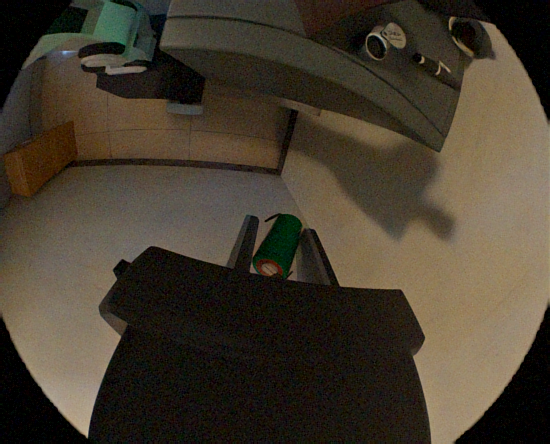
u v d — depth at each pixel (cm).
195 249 48.0
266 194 84.8
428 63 8.7
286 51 9.5
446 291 18.4
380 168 36.9
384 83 11.9
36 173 28.5
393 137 32.2
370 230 39.8
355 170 45.8
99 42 10.4
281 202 81.8
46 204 33.2
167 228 51.2
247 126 93.9
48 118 35.1
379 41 8.0
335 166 55.2
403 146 29.8
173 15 5.5
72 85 35.8
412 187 28.3
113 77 42.2
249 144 101.2
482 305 10.3
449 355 12.4
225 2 5.9
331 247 55.4
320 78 12.1
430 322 19.6
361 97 13.4
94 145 68.9
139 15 15.0
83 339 15.0
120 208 51.1
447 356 12.7
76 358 10.2
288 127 97.2
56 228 30.1
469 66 8.4
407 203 29.6
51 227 28.8
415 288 25.2
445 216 20.9
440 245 21.5
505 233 8.8
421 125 15.4
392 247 32.7
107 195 54.0
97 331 18.9
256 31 8.1
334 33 8.7
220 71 18.0
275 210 75.1
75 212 39.9
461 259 16.8
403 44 7.5
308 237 9.7
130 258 37.8
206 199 69.7
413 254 27.2
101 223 42.3
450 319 15.7
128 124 71.8
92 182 57.1
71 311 17.6
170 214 56.9
